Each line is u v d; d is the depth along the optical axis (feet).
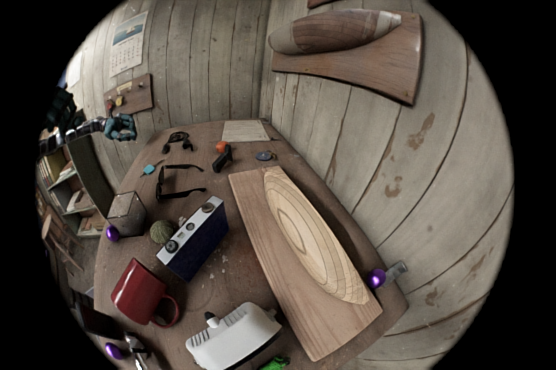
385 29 0.402
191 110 2.876
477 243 0.208
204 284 0.734
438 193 0.521
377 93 0.789
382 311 0.612
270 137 2.318
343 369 1.083
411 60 0.401
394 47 0.452
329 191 1.492
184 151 1.823
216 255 0.897
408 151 0.695
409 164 0.705
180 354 0.339
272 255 0.897
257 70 2.787
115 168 2.698
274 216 1.122
